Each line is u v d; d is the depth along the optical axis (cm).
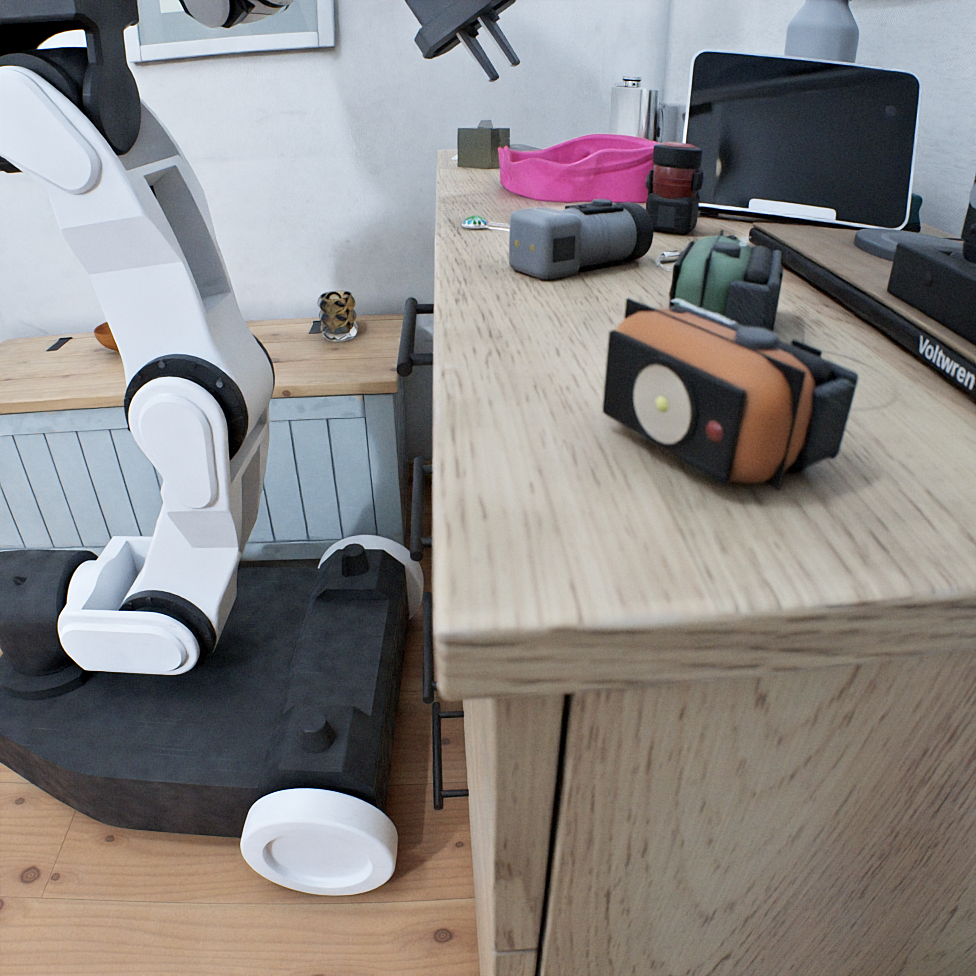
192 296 67.8
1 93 52.9
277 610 112.2
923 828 22.9
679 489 17.9
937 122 57.4
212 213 139.9
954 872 25.7
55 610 88.1
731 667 14.8
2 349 140.1
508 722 17.0
